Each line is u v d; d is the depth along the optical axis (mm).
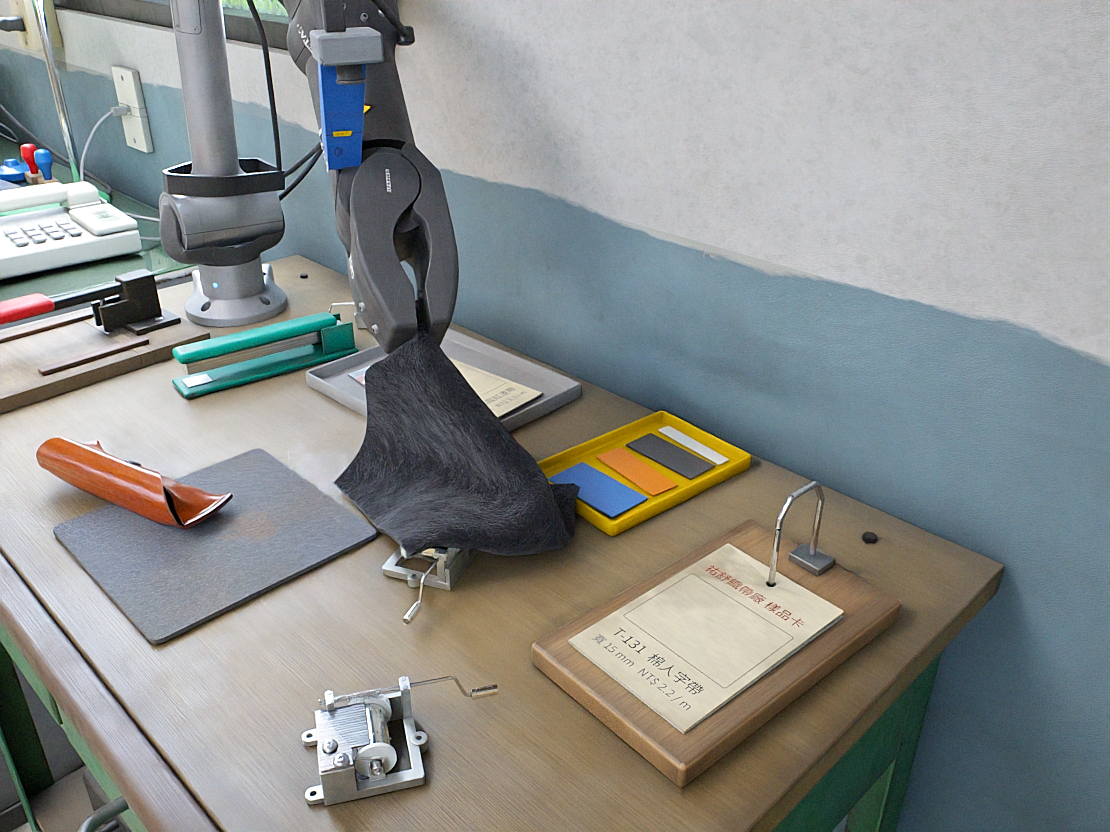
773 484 730
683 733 488
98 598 605
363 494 698
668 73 712
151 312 963
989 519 645
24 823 1342
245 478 724
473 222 936
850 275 659
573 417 824
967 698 706
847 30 603
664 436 789
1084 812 667
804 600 576
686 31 689
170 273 1215
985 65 551
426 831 455
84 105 1560
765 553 625
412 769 480
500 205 899
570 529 659
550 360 922
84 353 900
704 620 561
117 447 773
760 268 711
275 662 555
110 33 1396
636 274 803
